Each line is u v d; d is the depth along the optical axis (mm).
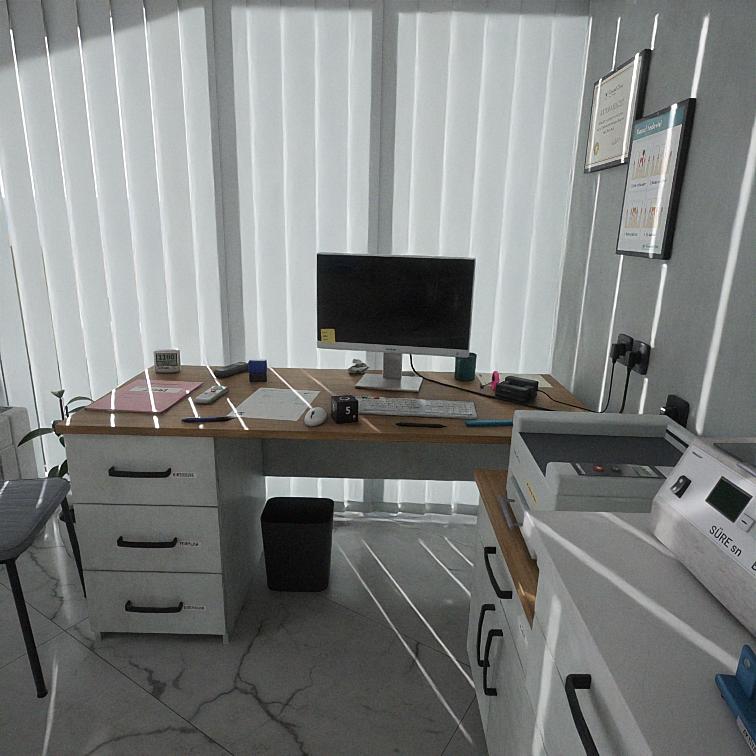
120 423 1500
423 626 1816
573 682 610
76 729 1418
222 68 2000
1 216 2137
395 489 2453
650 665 508
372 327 1883
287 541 1899
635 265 1550
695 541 632
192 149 2077
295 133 2058
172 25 1955
